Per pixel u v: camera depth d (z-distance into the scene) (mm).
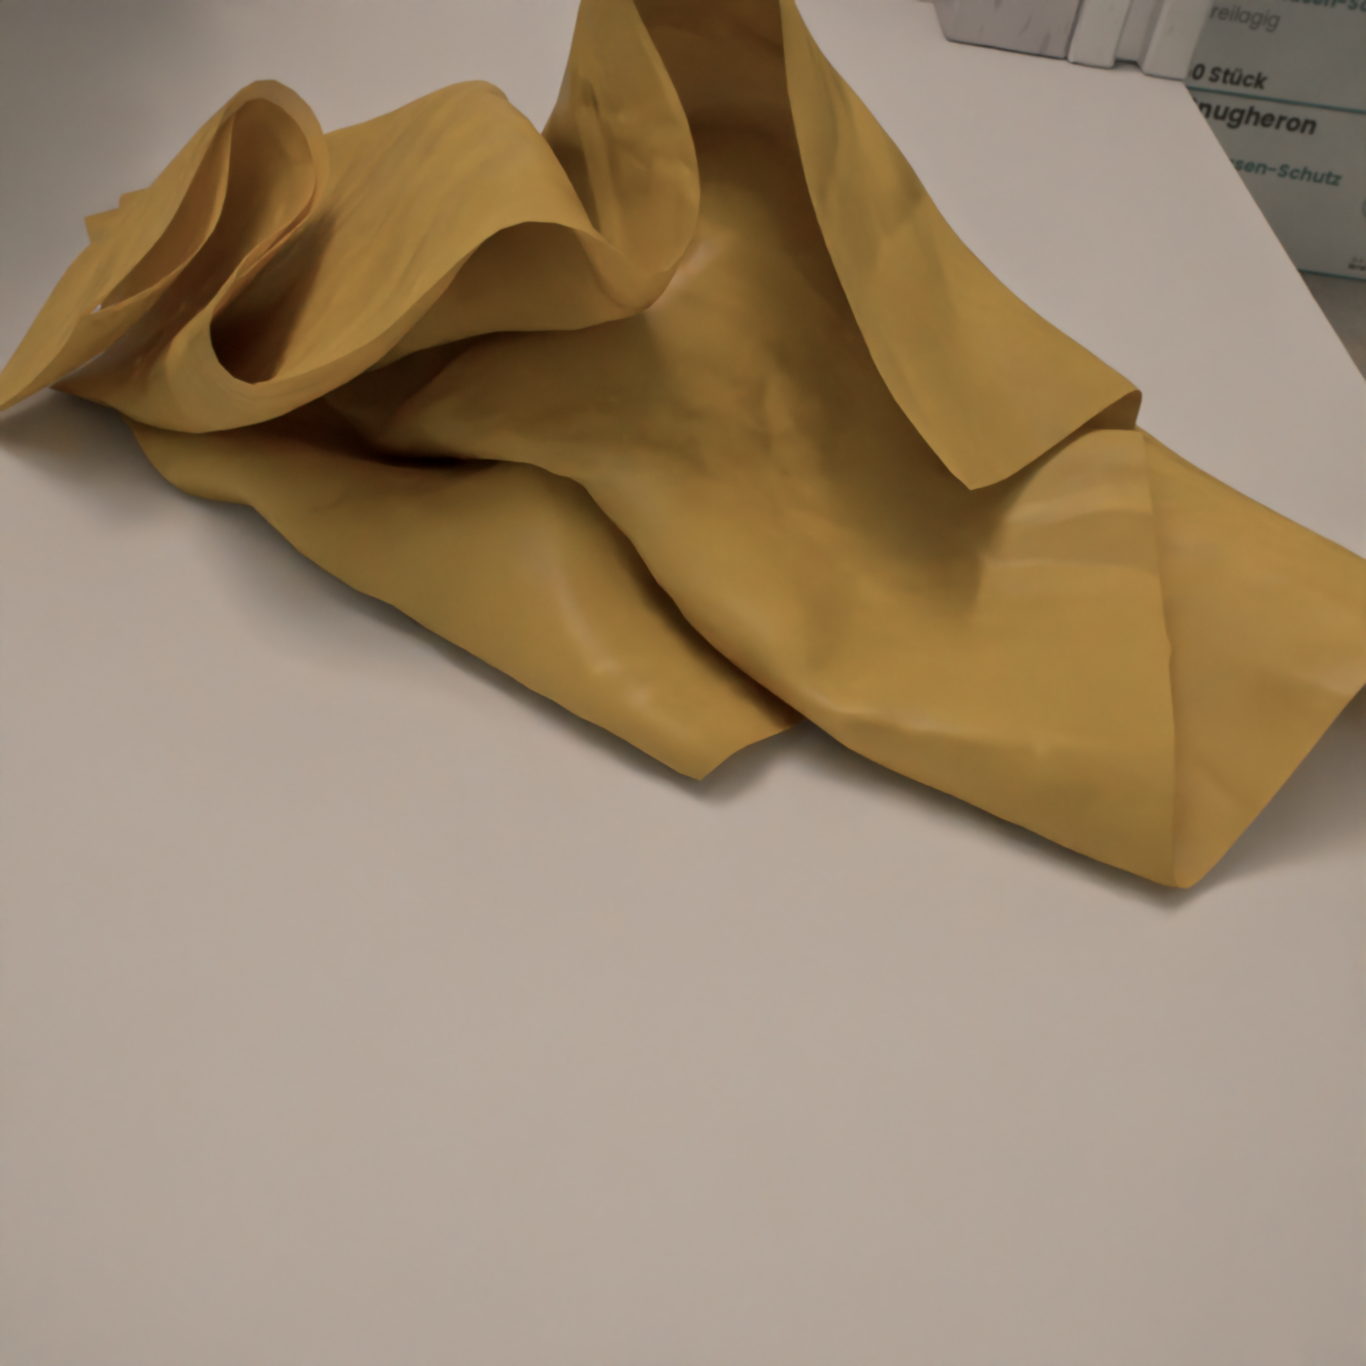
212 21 582
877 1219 280
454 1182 272
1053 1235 284
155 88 538
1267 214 1120
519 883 321
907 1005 315
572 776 344
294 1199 266
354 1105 280
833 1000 313
